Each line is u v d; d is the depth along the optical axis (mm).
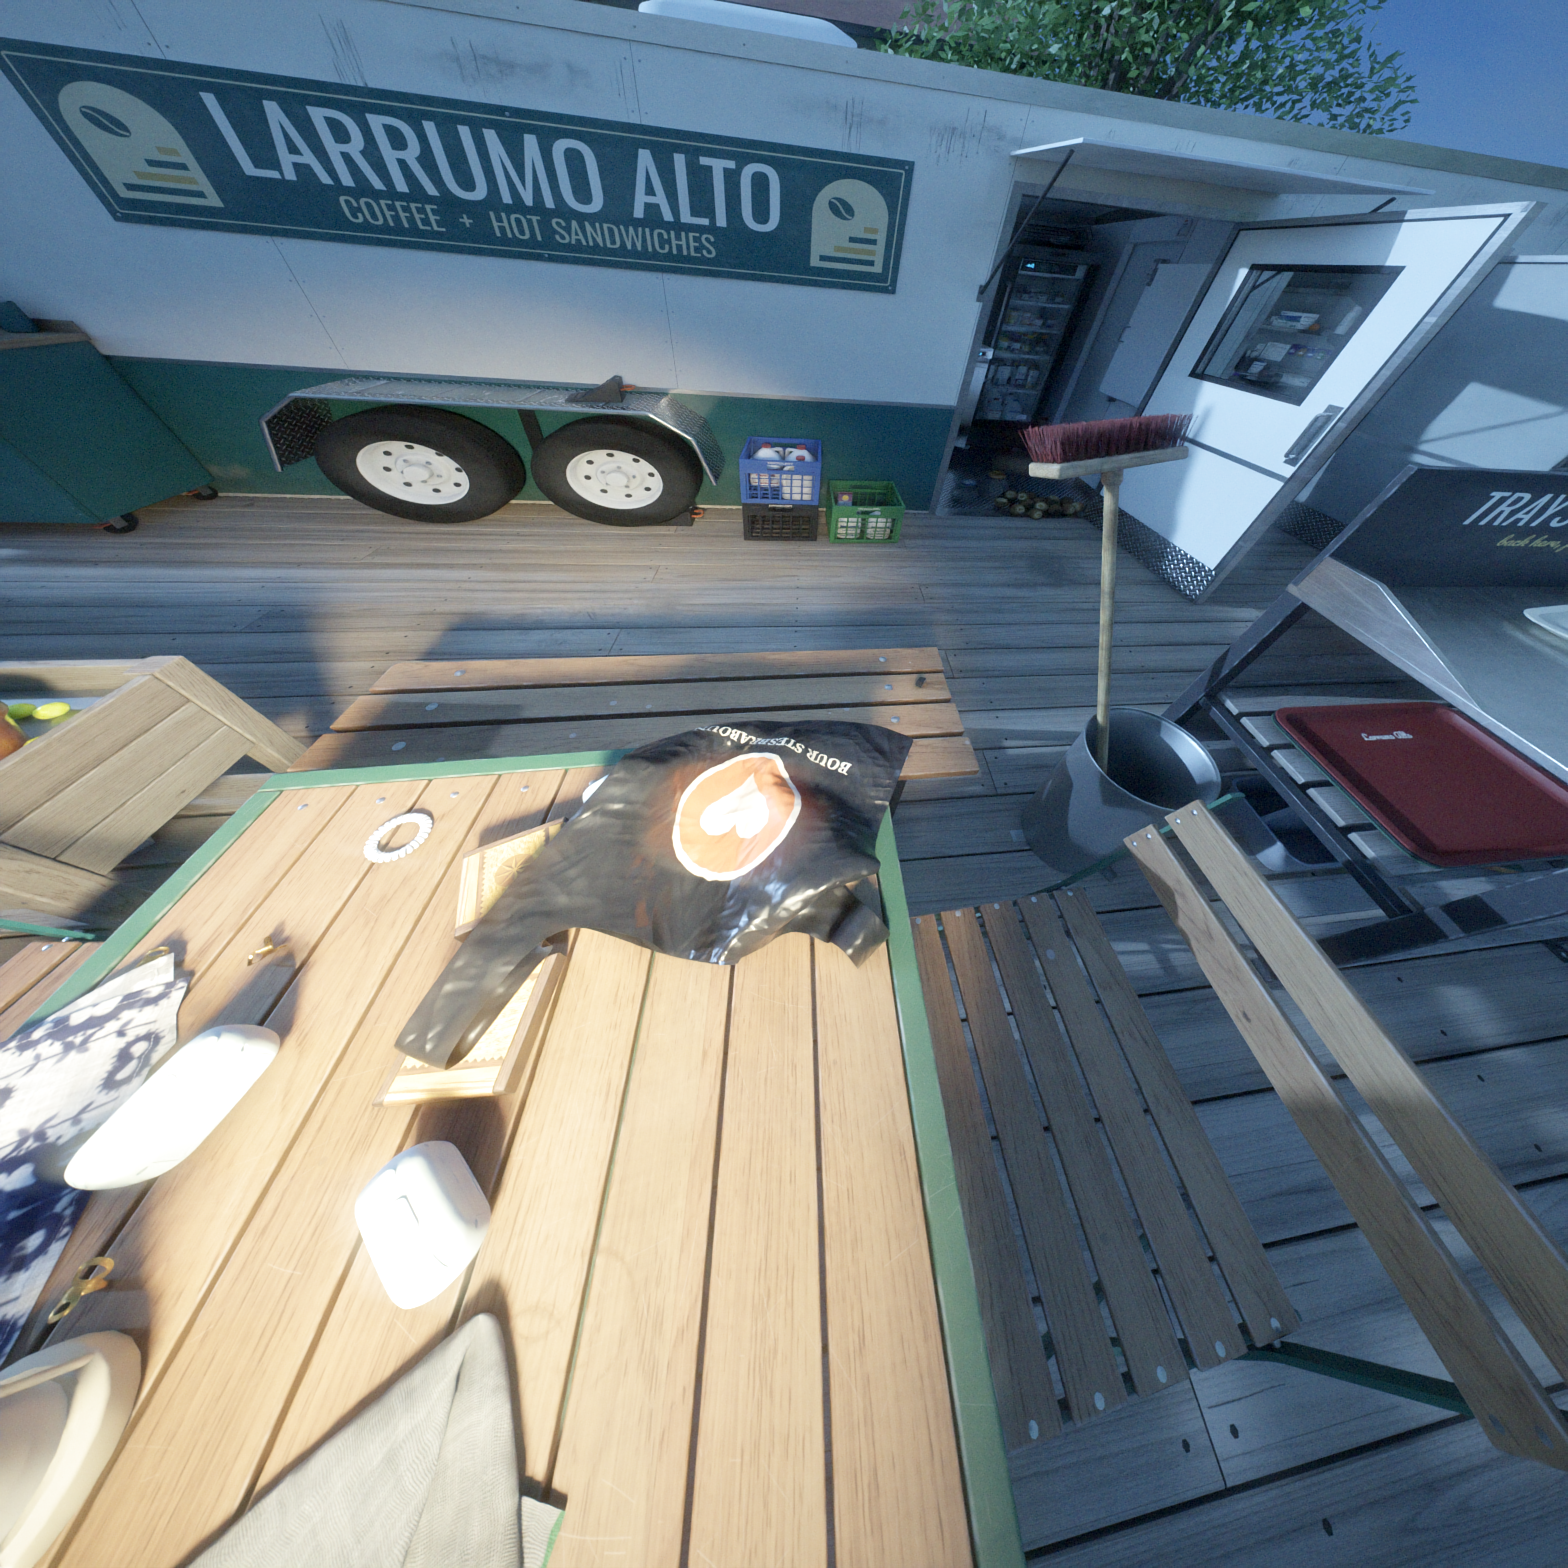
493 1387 275
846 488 2528
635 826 516
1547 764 561
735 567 2116
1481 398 2150
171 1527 245
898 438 2427
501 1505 250
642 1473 265
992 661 1737
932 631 1853
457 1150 344
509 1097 376
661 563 2093
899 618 1905
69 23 1313
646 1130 368
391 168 1566
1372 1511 554
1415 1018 950
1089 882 1116
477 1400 271
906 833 1177
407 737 881
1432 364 2308
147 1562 238
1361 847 777
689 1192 345
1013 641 1844
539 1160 351
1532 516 789
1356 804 815
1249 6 4806
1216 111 1687
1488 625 797
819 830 529
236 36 1357
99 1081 359
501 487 2106
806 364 2134
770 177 1681
